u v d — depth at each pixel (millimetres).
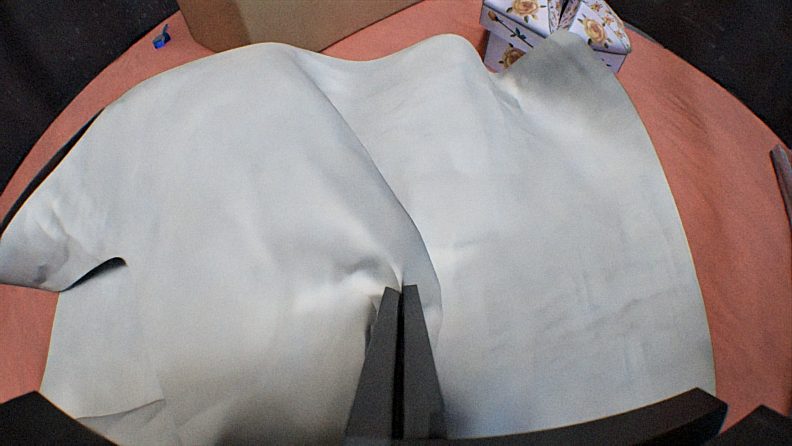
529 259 130
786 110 175
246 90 110
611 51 148
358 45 227
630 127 148
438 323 110
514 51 183
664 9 230
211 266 93
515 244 131
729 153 176
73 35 204
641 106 196
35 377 98
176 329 89
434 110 150
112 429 63
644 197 143
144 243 105
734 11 156
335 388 80
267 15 166
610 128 157
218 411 72
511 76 194
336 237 91
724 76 231
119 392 104
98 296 128
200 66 127
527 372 111
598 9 155
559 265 131
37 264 103
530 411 104
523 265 129
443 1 271
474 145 140
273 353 88
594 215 145
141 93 121
